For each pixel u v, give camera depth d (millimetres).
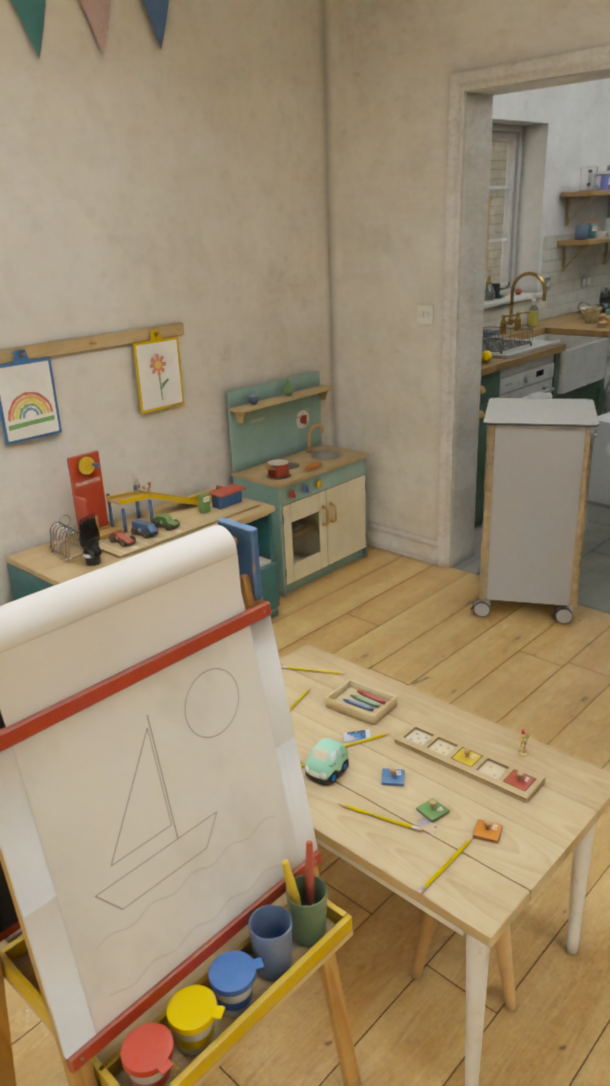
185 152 3262
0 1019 1469
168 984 1300
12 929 1418
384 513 4266
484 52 3188
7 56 2688
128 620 1218
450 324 3630
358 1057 1744
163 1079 1215
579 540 3315
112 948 1230
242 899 1414
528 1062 1721
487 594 3515
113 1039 1233
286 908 1490
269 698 1436
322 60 3677
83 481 3121
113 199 3078
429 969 1934
